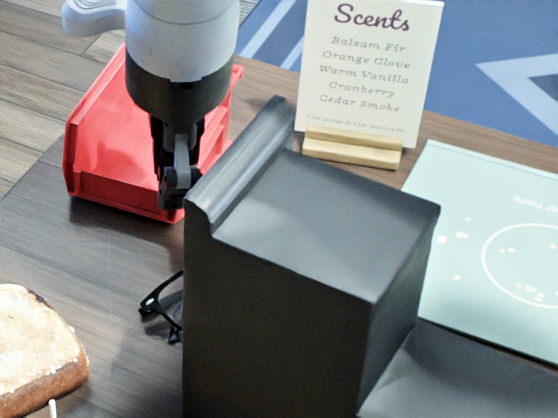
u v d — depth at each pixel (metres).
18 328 0.891
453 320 0.898
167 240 0.982
